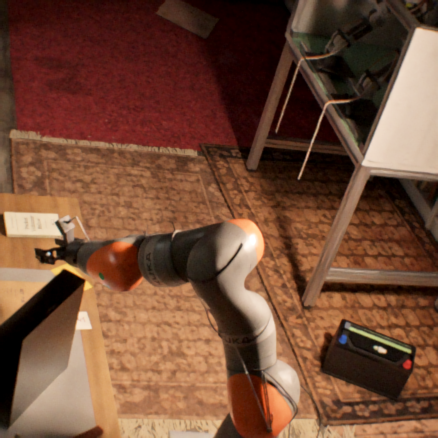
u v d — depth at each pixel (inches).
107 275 91.53
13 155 177.45
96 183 177.08
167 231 170.54
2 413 88.48
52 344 88.07
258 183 192.39
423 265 183.58
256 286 164.10
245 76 232.43
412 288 176.06
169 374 140.68
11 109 191.22
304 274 170.72
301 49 171.32
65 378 94.60
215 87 223.07
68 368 95.87
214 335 150.64
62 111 195.58
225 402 138.89
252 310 83.03
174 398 136.83
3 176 171.24
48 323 84.34
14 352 86.96
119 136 193.22
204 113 210.96
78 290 88.12
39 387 90.20
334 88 158.82
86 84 207.87
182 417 134.12
